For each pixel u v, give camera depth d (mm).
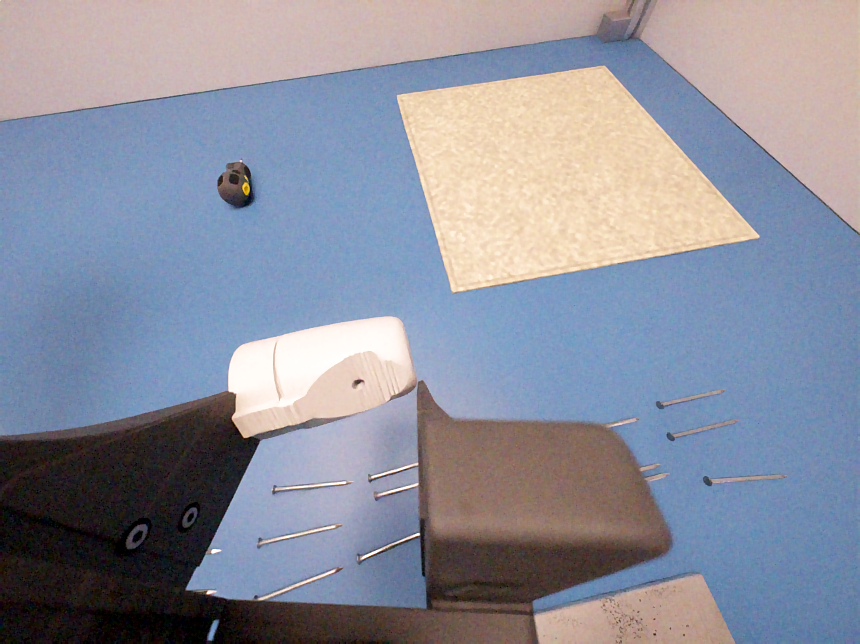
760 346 330
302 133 530
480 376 327
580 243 396
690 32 537
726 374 318
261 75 597
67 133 557
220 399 107
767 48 443
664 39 584
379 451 297
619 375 322
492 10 578
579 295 366
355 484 285
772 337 334
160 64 555
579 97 540
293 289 386
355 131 527
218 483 108
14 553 57
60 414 325
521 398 315
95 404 329
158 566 87
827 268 370
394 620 56
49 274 411
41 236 443
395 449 297
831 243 386
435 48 613
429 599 58
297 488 281
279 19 533
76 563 67
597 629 229
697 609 231
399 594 249
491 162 472
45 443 60
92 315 379
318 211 445
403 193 455
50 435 66
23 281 407
